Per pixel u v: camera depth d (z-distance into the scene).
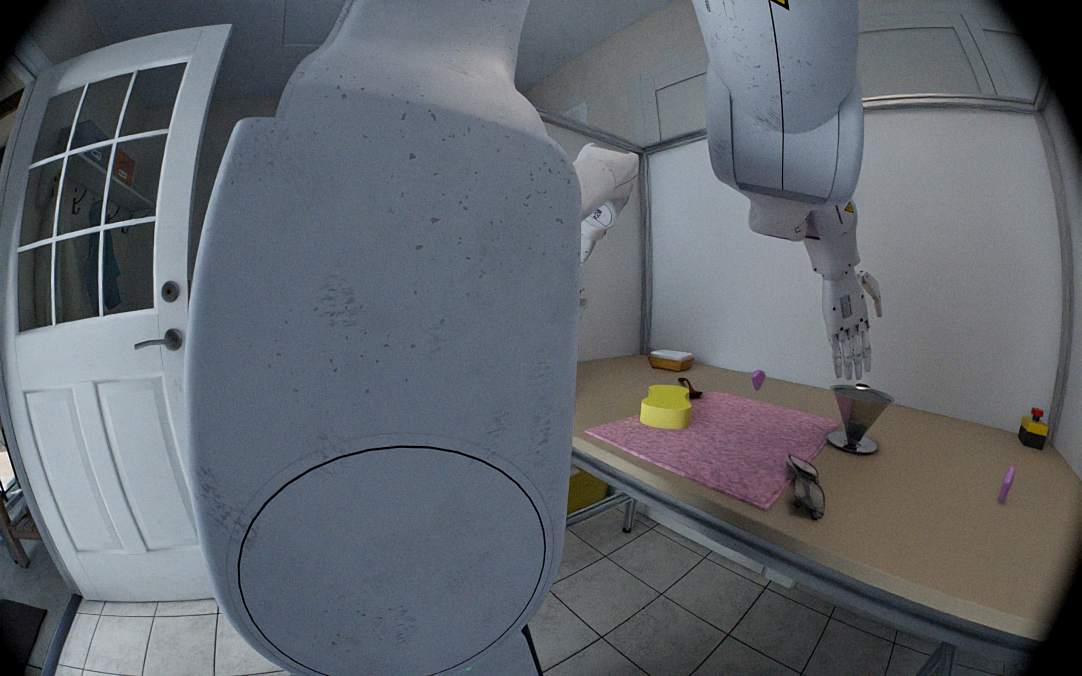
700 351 1.160
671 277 1.233
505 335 0.120
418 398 0.108
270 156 0.075
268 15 0.881
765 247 0.905
